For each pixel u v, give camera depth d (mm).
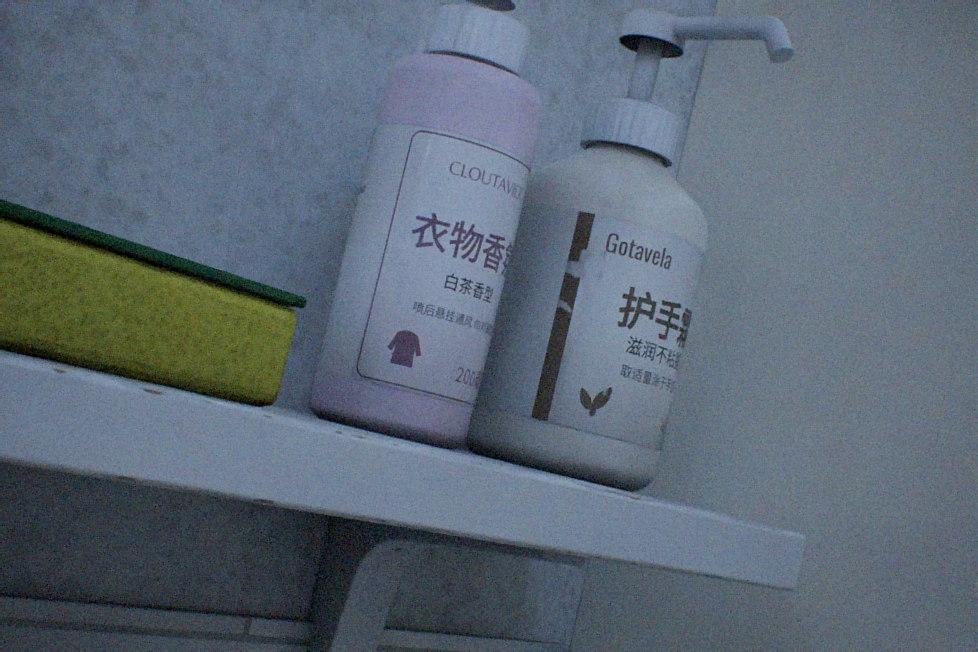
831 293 551
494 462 387
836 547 526
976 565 489
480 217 412
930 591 498
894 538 512
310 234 475
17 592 413
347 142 482
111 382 279
